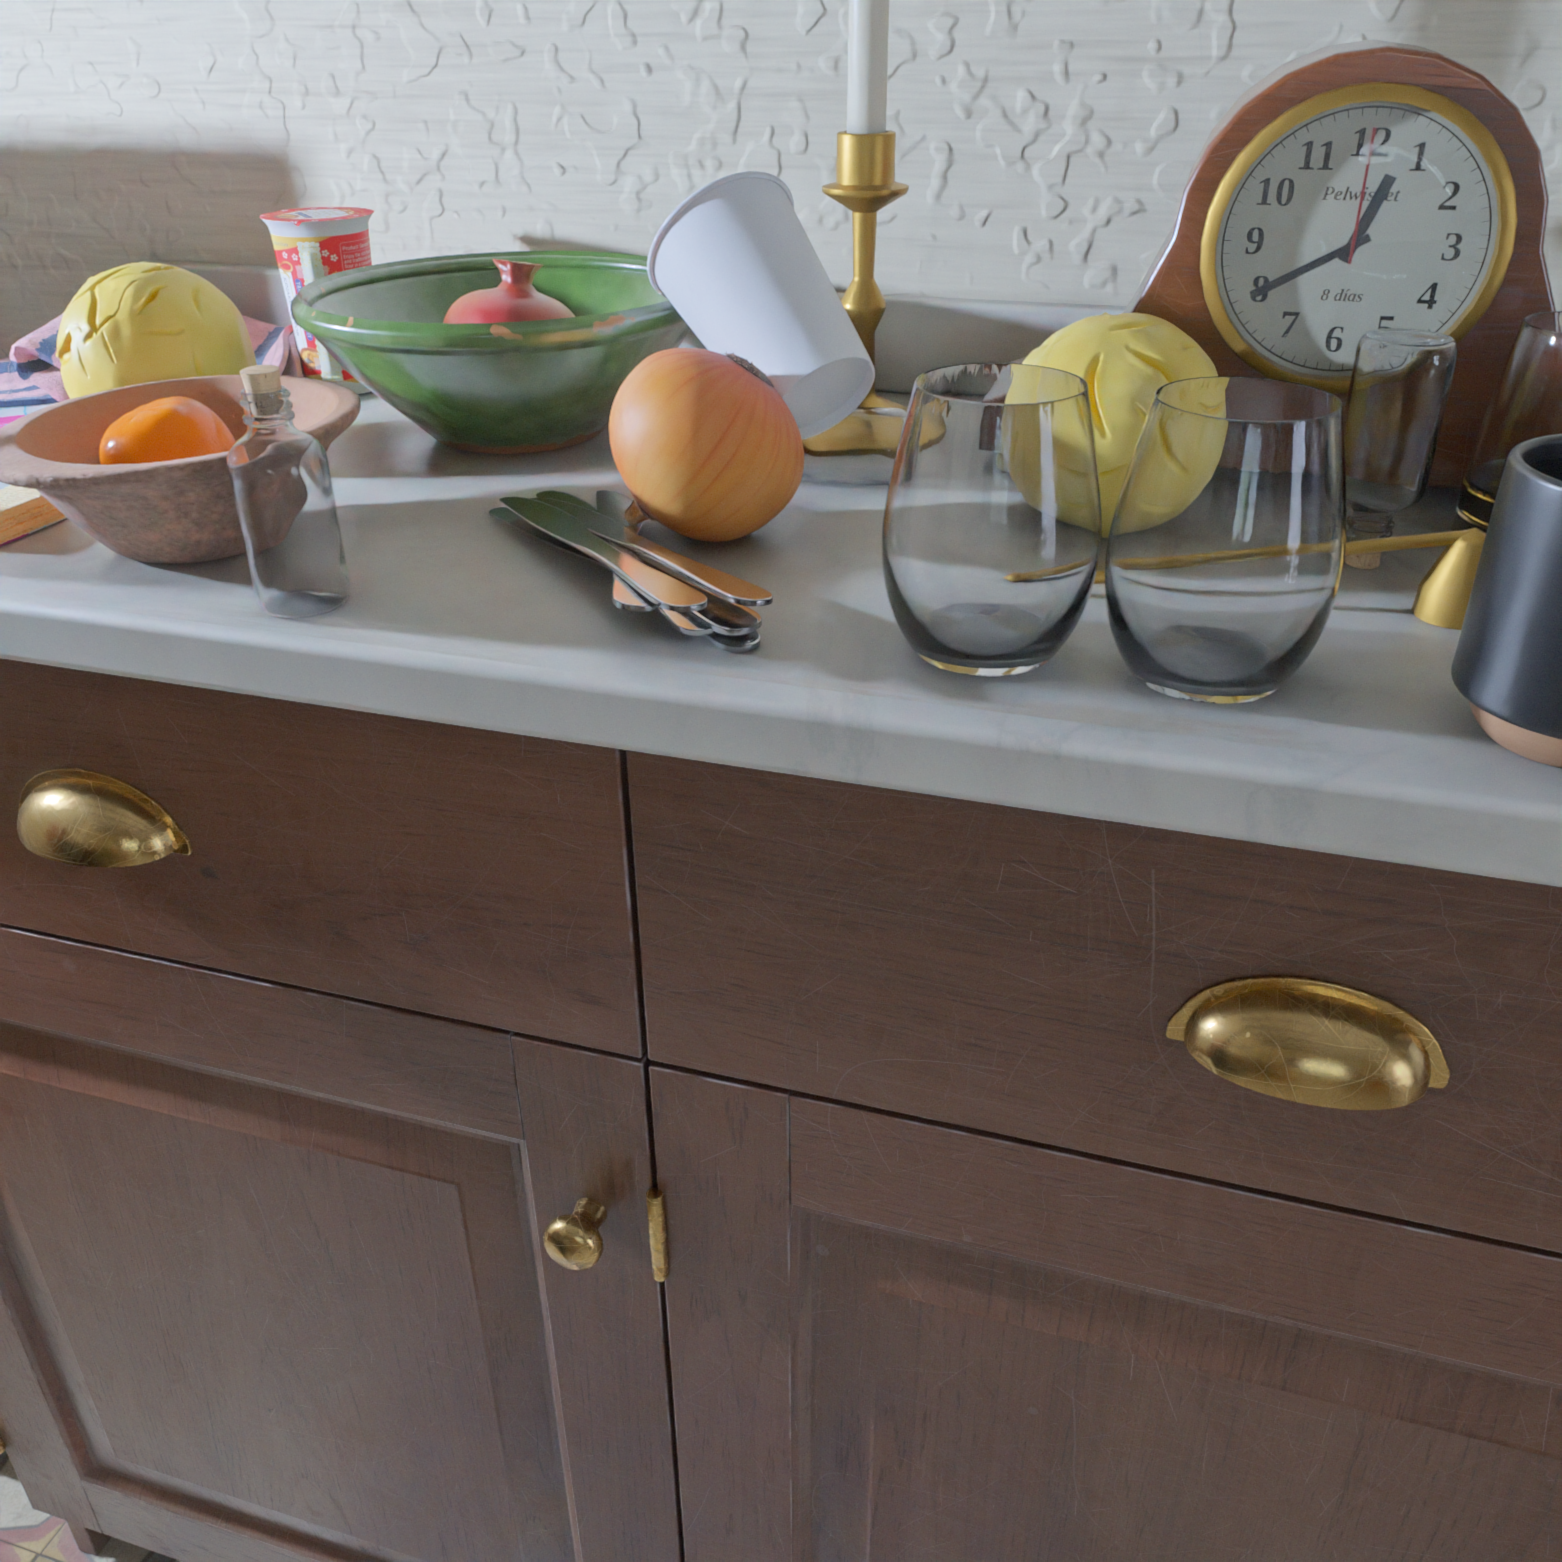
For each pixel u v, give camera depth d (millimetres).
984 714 503
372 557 653
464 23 901
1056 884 537
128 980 746
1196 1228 599
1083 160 828
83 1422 1029
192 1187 824
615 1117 679
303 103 961
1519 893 481
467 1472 884
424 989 677
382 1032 702
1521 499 436
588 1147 696
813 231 897
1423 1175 550
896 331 890
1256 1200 582
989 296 882
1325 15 758
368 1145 757
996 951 561
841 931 581
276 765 635
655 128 896
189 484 593
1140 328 620
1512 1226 548
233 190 1009
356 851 646
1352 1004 518
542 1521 892
